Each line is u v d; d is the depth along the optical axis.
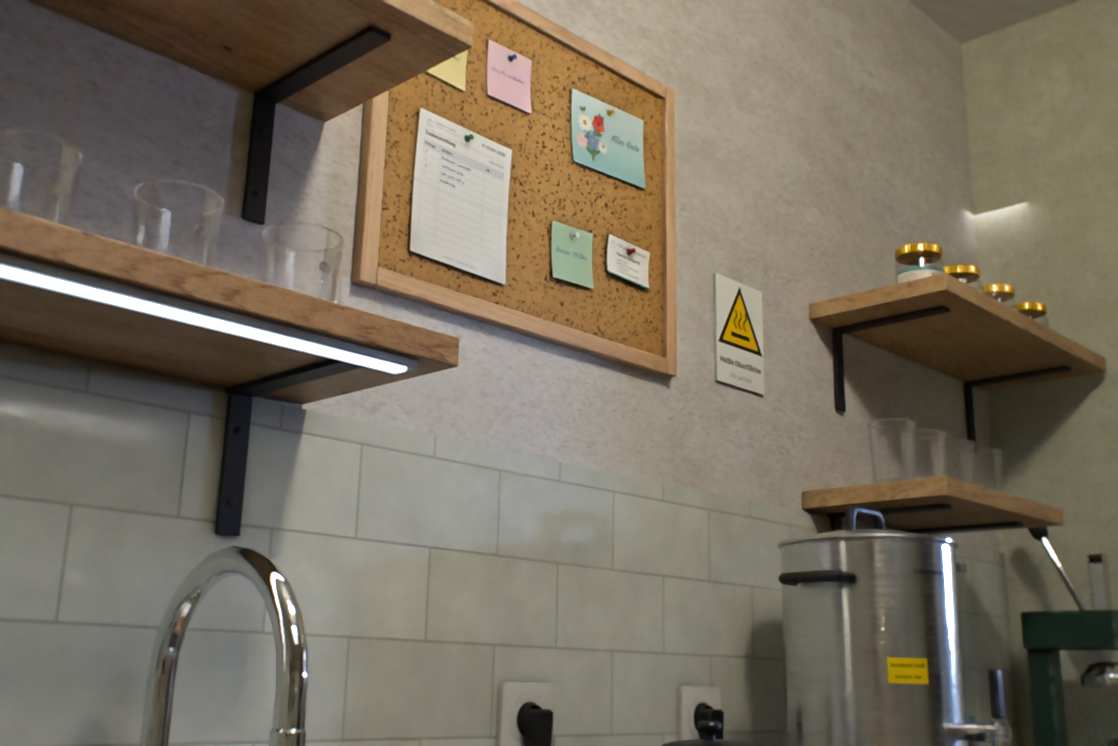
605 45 1.697
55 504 1.013
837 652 1.459
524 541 1.401
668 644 1.555
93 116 1.110
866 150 2.218
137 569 1.055
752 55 1.983
